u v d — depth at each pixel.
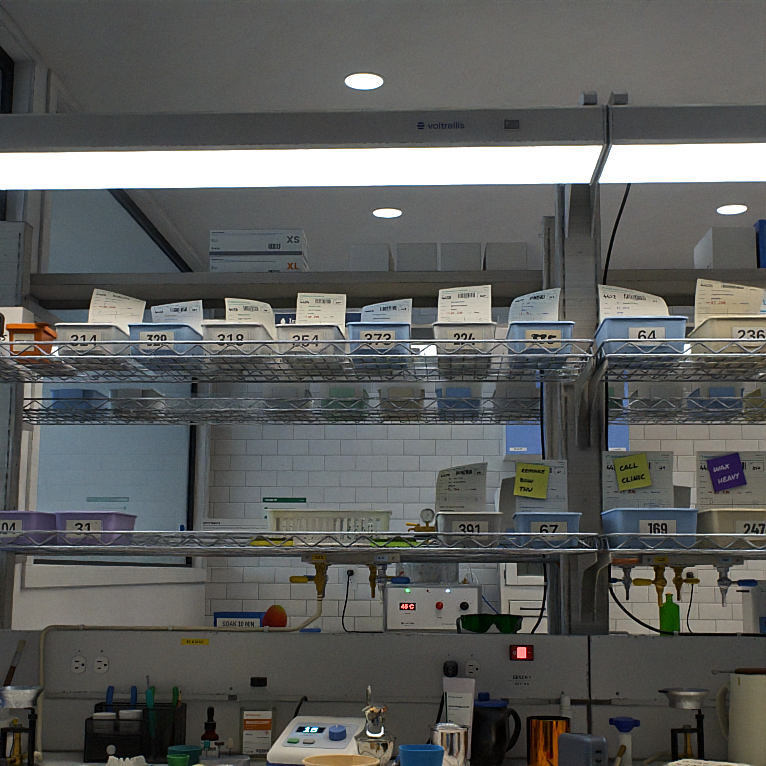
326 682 2.352
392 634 2.359
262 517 5.758
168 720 2.250
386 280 2.937
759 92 3.636
